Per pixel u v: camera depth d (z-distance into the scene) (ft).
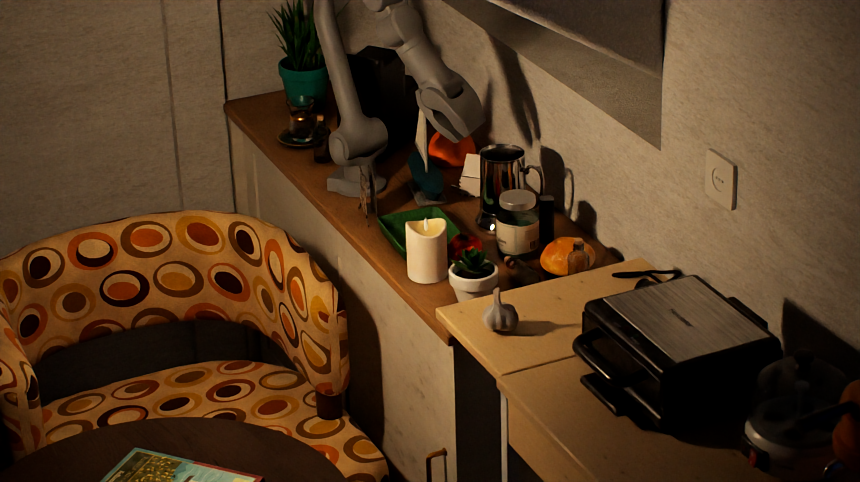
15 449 10.895
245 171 14.124
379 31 11.553
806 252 9.433
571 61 11.953
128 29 13.386
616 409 9.023
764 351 8.968
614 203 11.306
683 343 8.973
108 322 12.464
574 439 8.969
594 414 9.168
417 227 11.156
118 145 13.718
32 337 12.061
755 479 8.607
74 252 12.140
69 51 13.260
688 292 9.439
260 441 10.920
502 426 9.623
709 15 9.815
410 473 11.933
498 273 10.879
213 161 13.996
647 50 10.310
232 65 13.854
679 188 10.520
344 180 12.338
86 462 10.765
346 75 12.145
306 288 11.605
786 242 9.590
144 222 12.349
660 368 8.798
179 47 13.506
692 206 10.425
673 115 10.404
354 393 12.658
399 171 12.635
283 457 10.759
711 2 9.767
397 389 11.819
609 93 11.443
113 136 13.672
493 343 9.835
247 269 12.310
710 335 9.035
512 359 9.678
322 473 10.597
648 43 10.294
